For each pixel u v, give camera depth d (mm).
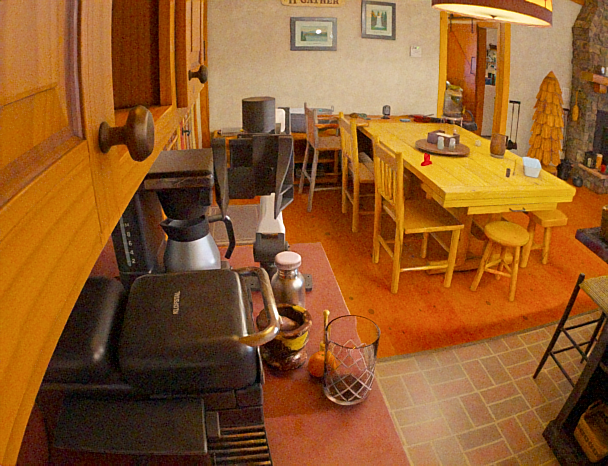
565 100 4849
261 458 582
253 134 635
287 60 4242
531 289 2631
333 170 4528
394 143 3138
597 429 1278
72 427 336
